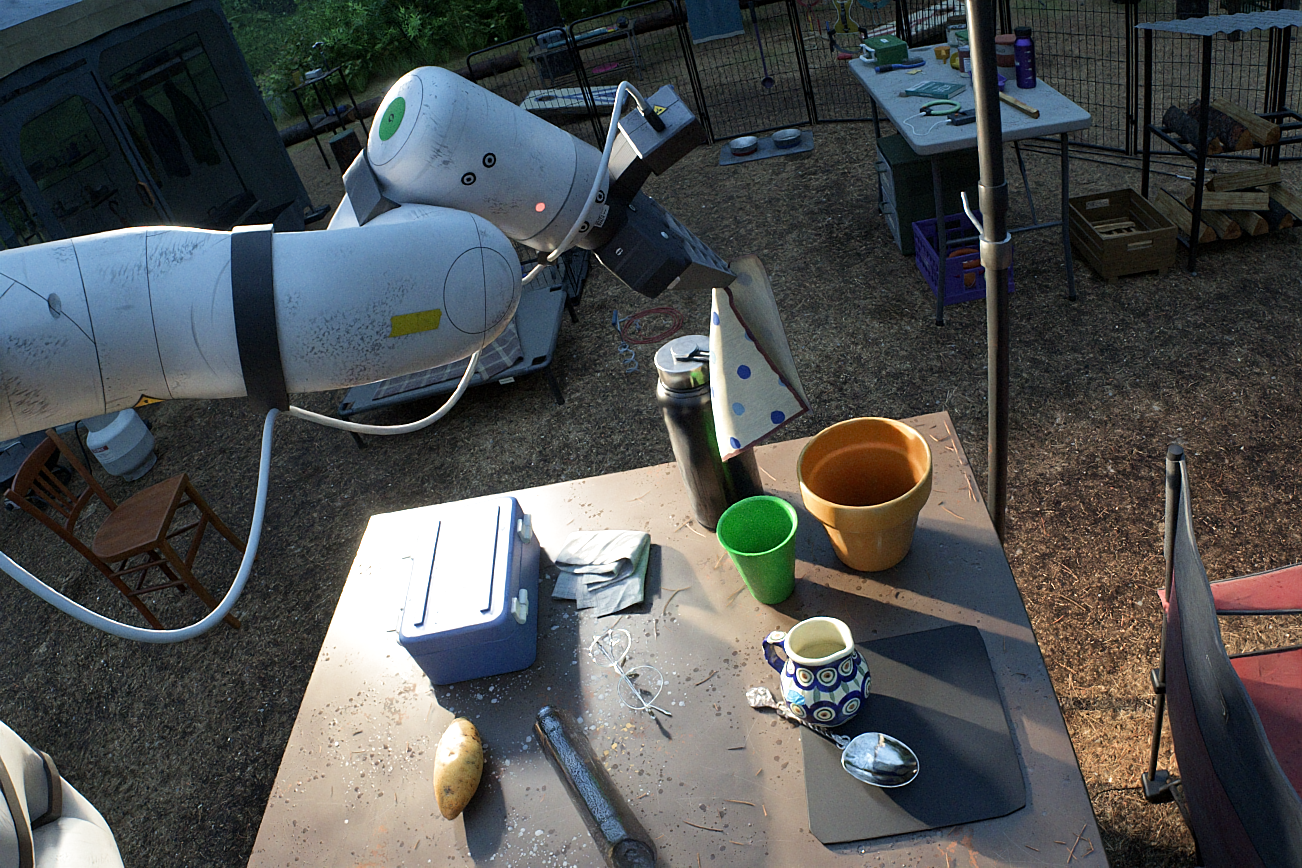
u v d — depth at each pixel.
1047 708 0.676
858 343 2.894
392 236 0.343
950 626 0.774
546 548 1.027
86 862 0.398
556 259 0.503
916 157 3.046
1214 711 0.747
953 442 0.984
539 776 0.764
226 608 0.263
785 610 0.853
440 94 0.386
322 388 0.349
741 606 0.874
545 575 0.989
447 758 0.746
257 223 5.427
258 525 0.298
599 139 5.002
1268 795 0.632
